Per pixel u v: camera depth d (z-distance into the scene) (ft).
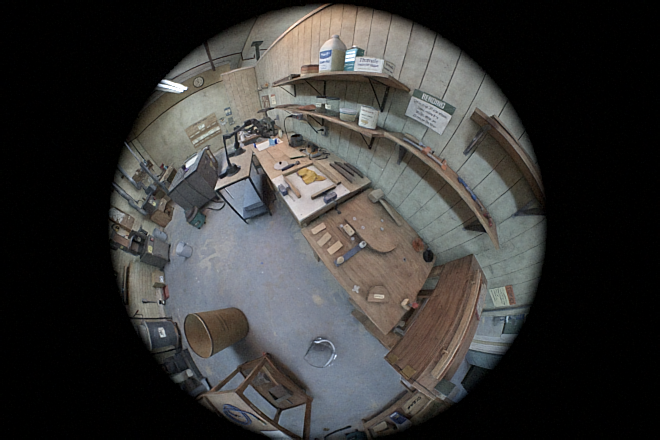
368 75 0.771
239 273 4.081
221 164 8.120
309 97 2.613
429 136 1.238
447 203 1.579
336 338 3.219
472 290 0.812
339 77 1.237
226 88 2.957
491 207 0.769
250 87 4.028
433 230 2.129
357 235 2.317
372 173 2.902
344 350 2.951
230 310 2.859
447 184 1.421
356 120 1.912
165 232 4.113
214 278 3.723
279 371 1.947
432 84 0.559
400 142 1.302
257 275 4.168
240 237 4.887
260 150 3.611
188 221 3.853
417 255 2.213
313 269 4.535
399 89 1.015
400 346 1.075
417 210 2.314
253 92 4.520
